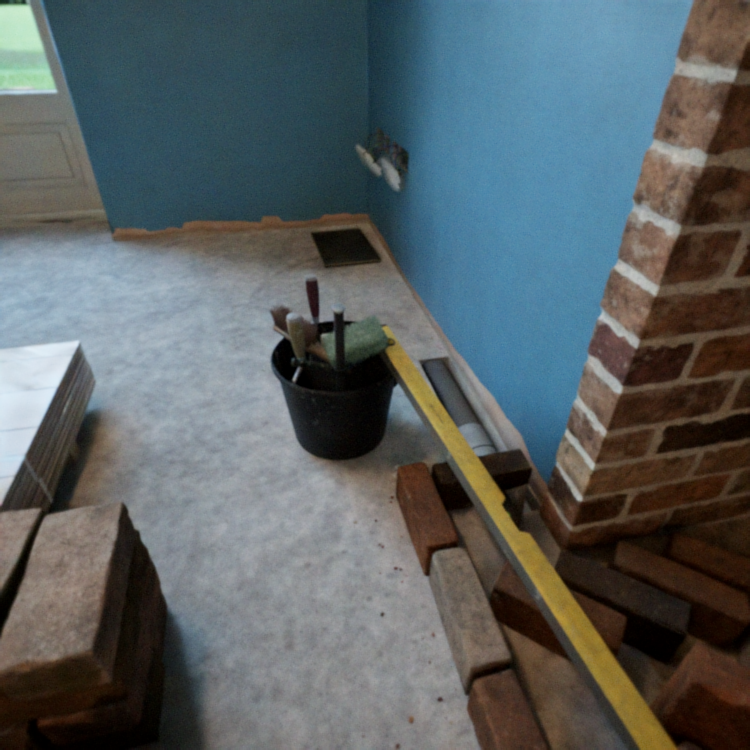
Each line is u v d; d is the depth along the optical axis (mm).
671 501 1070
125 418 1462
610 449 926
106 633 665
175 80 2244
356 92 2429
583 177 903
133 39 2130
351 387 1298
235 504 1210
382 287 2163
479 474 976
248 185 2562
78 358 1405
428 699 869
